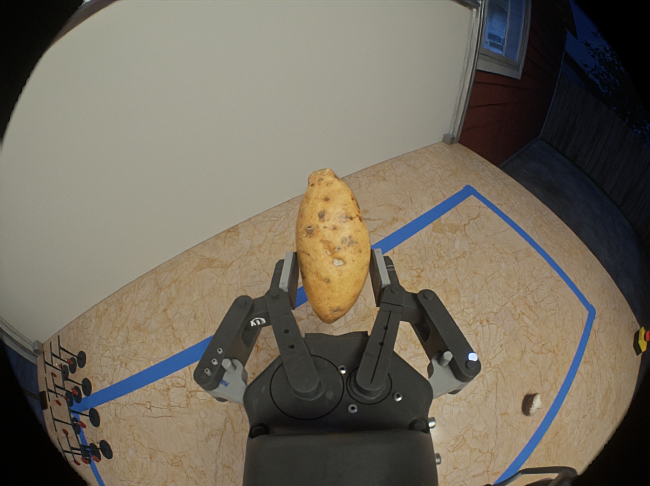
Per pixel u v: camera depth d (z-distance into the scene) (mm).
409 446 51
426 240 540
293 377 84
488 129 1339
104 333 370
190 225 497
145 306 429
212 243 545
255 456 52
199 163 420
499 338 375
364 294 458
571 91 1920
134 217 389
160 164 366
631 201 1542
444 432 278
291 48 357
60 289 309
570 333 342
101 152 265
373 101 560
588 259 472
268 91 402
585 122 1978
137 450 216
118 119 255
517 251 510
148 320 408
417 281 472
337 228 149
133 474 169
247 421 303
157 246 469
